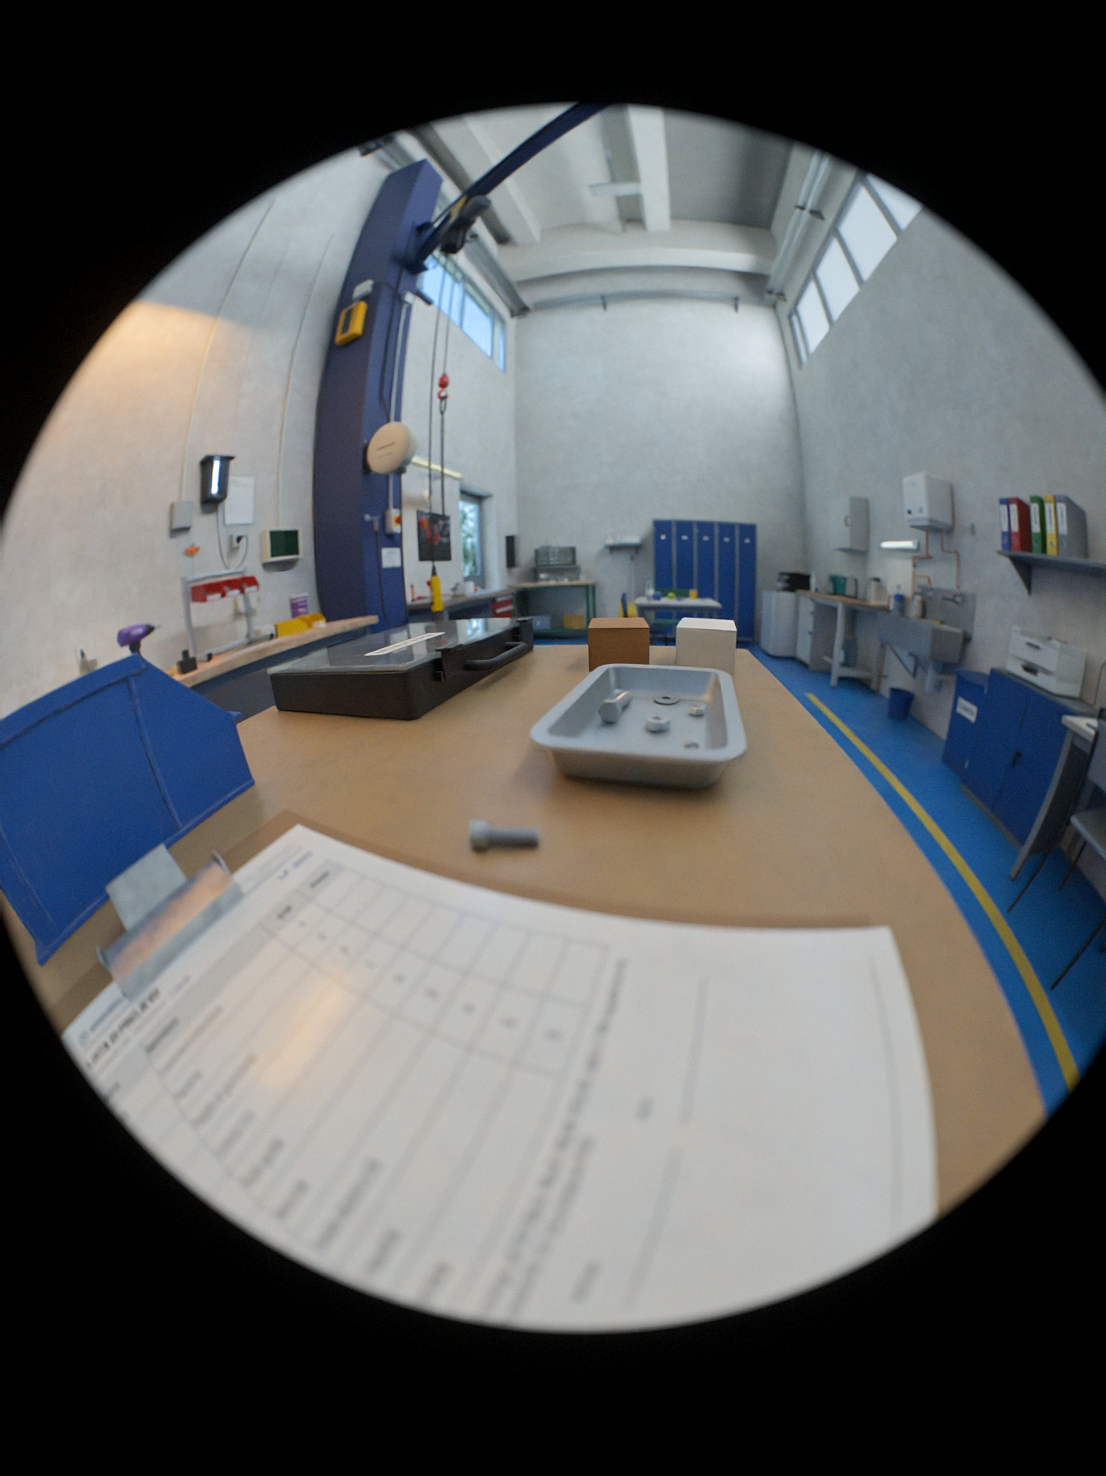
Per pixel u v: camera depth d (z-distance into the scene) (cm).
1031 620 114.7
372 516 203.8
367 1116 5.4
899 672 287.7
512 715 35.6
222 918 10.8
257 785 23.0
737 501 509.4
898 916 11.3
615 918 13.5
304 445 172.9
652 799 21.9
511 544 543.5
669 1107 6.5
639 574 580.6
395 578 238.7
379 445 175.4
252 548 158.3
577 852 17.9
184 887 10.7
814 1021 8.1
